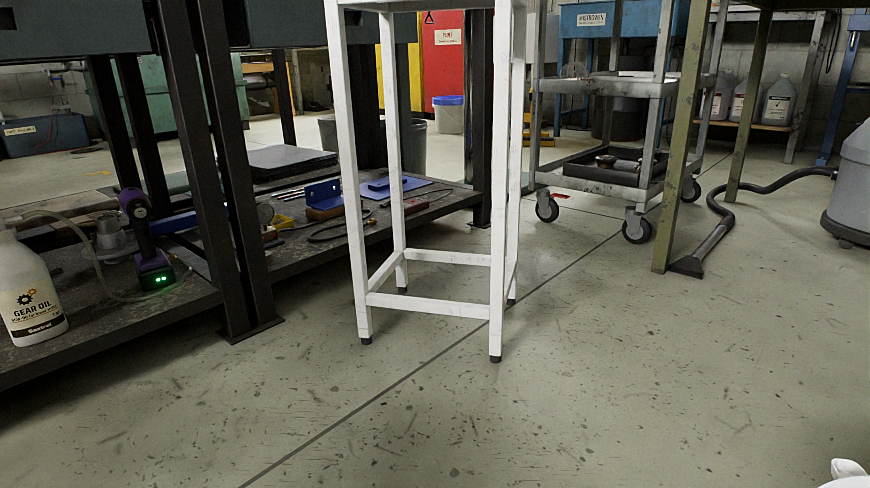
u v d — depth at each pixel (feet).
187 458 2.656
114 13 2.665
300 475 2.542
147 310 3.318
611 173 5.614
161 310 3.314
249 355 3.576
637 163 6.525
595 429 2.795
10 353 2.844
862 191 4.713
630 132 10.854
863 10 7.781
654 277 4.587
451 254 4.147
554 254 5.155
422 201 5.203
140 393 3.183
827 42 9.016
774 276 4.528
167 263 3.631
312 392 3.173
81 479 2.513
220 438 2.798
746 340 3.568
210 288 3.612
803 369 3.219
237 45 3.491
